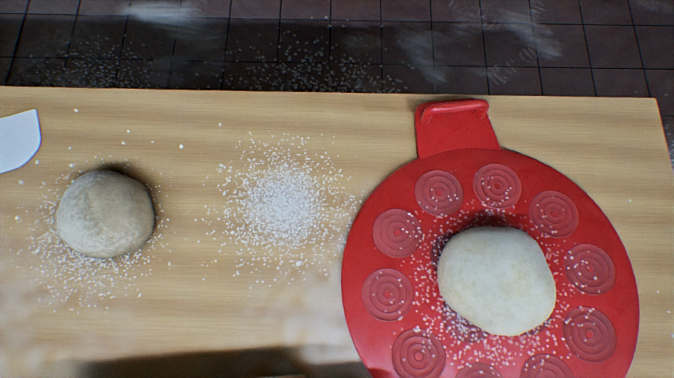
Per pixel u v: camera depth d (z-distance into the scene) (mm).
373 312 572
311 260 604
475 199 621
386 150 656
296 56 1760
